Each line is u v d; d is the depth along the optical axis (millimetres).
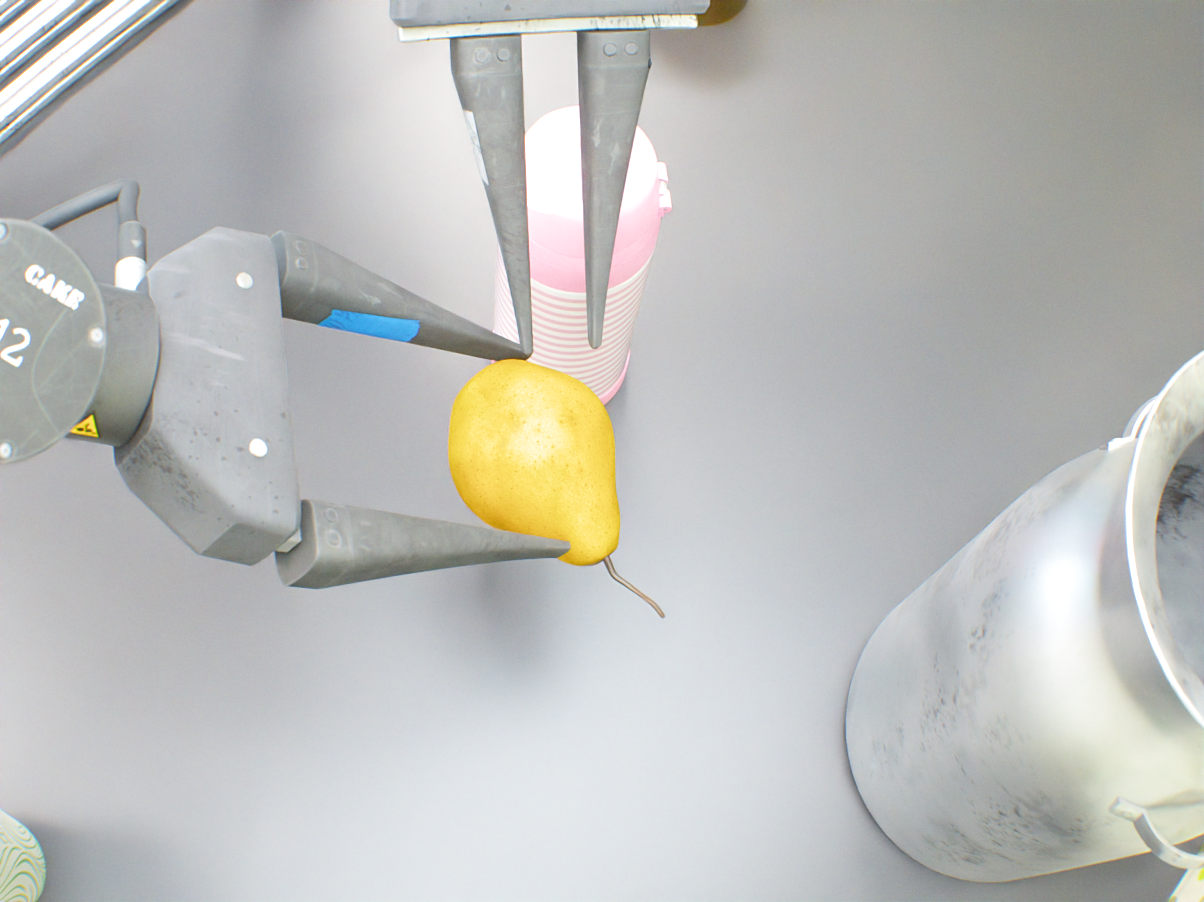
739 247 724
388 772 592
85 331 292
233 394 384
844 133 764
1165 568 562
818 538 660
